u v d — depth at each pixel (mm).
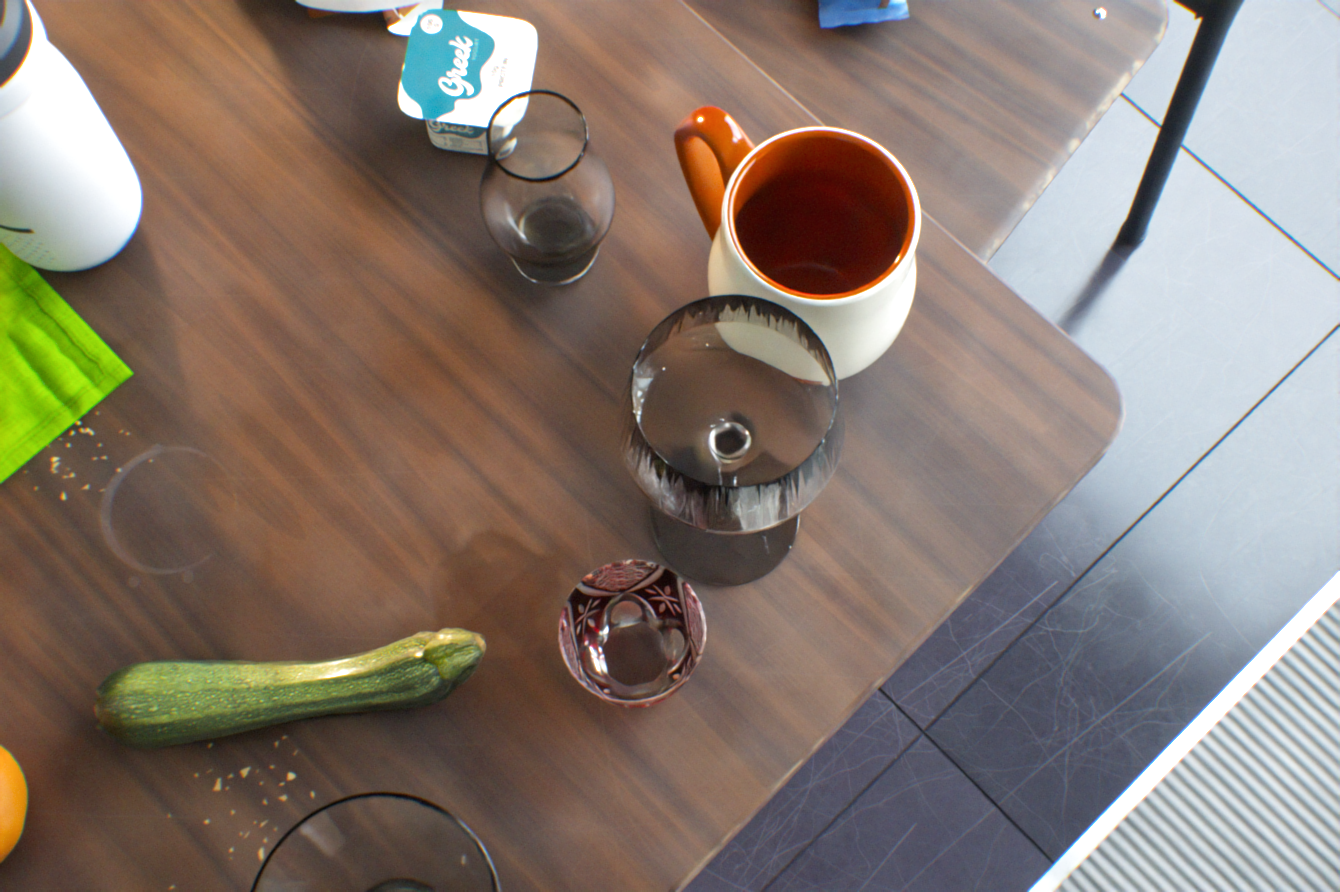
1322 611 1634
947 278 917
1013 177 1266
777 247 899
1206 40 1355
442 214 927
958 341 906
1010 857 1562
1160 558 1650
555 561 868
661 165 937
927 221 927
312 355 902
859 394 896
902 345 905
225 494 878
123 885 818
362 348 903
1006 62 1296
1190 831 1571
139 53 957
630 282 916
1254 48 1823
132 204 894
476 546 870
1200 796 1581
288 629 856
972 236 1251
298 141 940
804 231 896
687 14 967
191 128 942
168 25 962
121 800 830
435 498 878
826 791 1579
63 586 862
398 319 908
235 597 861
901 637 856
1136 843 1567
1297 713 1605
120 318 907
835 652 854
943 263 920
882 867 1558
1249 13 1837
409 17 963
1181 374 1709
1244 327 1725
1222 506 1666
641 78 954
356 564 867
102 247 890
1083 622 1630
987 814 1574
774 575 866
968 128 1279
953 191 1262
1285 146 1788
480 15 907
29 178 813
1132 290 1737
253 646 853
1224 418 1694
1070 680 1613
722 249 812
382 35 961
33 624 856
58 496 877
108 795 830
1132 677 1614
